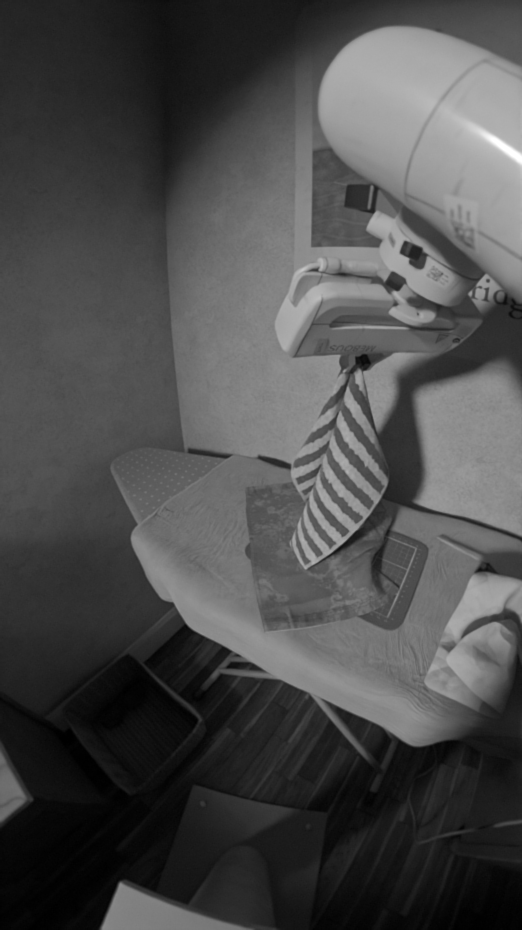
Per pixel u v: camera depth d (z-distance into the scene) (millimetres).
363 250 418
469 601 288
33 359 484
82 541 696
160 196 562
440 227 88
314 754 707
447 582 354
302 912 278
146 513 501
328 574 381
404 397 493
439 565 382
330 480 341
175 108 432
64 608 678
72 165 376
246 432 751
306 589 361
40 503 576
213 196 511
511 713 185
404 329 229
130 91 363
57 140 327
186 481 588
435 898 250
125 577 854
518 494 422
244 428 749
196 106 410
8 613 536
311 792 596
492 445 426
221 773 656
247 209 490
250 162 434
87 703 736
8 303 405
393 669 260
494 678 208
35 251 406
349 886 331
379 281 206
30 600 586
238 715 839
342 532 350
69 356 548
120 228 525
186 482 585
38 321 467
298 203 434
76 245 466
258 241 513
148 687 908
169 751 705
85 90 301
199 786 608
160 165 520
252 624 321
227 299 616
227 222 527
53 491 599
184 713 832
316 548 368
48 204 382
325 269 169
